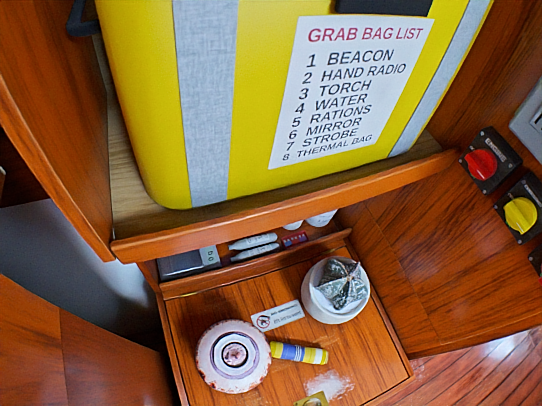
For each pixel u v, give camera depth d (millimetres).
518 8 233
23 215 647
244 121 251
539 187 242
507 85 278
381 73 252
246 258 692
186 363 545
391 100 288
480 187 322
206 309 627
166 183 293
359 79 250
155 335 961
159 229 321
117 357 314
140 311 909
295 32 197
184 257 687
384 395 477
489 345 839
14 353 129
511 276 294
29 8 161
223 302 639
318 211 344
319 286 546
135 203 342
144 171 297
